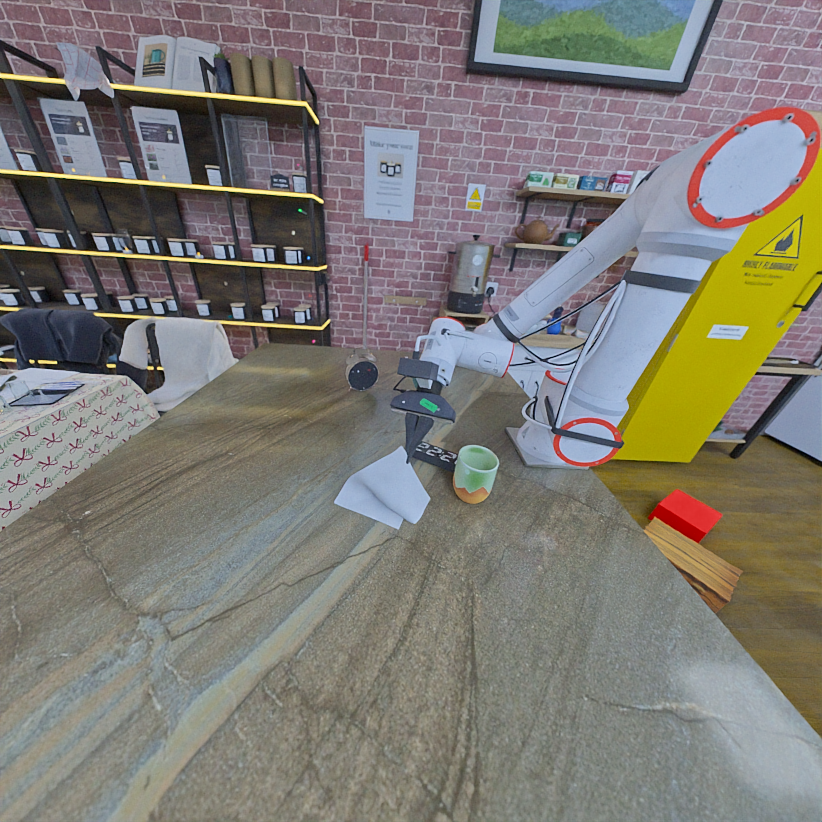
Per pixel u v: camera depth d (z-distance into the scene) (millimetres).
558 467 727
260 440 749
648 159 1606
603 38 1369
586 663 381
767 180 340
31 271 1841
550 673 369
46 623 381
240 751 297
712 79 1451
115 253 1586
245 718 318
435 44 1384
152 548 479
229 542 497
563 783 293
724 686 369
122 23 1343
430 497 616
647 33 1362
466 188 1664
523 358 1677
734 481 1940
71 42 1371
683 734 329
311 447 738
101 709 316
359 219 1735
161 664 352
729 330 1549
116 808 263
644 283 437
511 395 1087
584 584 473
